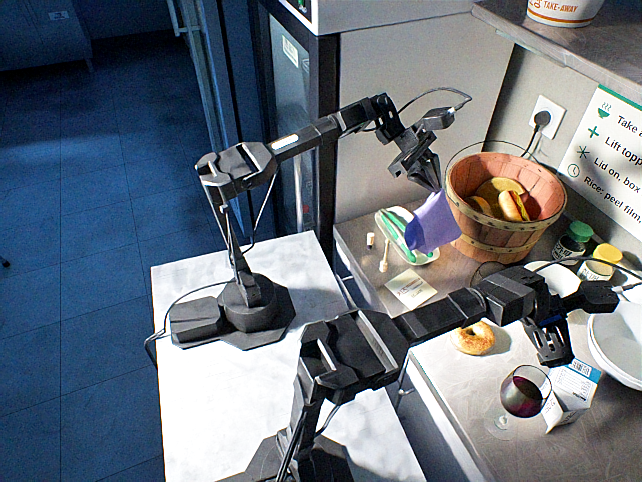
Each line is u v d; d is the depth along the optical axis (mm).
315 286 1143
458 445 902
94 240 2442
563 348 668
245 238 2458
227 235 851
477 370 927
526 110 1215
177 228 2513
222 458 845
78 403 1787
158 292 1127
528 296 600
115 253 2374
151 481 1585
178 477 821
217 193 769
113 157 3004
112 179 2831
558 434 834
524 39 811
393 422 895
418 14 962
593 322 922
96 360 1923
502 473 786
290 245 1247
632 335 953
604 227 1089
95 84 3762
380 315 570
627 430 840
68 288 2204
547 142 1179
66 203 2663
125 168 2916
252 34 1384
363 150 1166
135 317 2083
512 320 600
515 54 1196
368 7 906
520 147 1155
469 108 1219
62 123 3312
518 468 792
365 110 794
